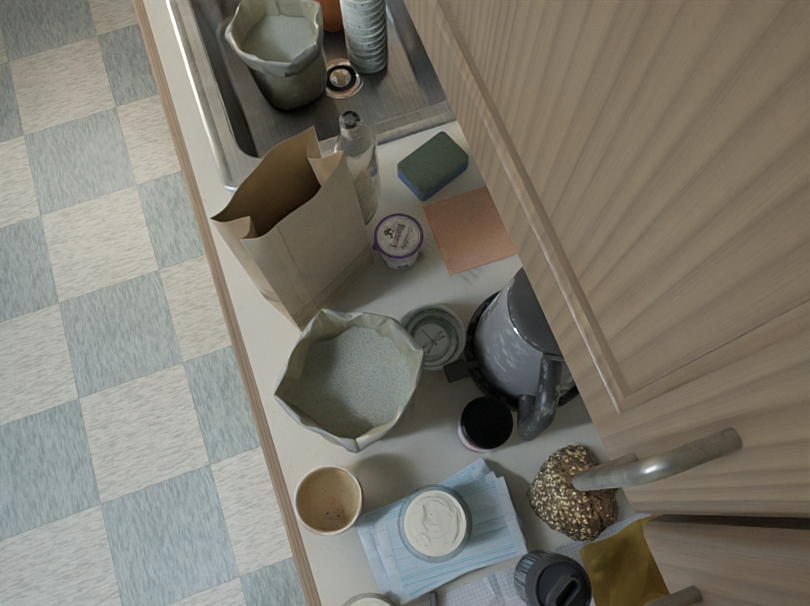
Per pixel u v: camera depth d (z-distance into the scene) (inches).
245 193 26.27
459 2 13.35
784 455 7.13
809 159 5.74
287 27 45.25
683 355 9.20
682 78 7.09
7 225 77.37
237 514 67.07
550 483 31.86
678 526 11.33
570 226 11.65
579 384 13.29
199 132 39.66
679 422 9.39
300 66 42.62
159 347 72.59
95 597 64.82
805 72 5.46
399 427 34.09
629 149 8.71
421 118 39.67
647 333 10.09
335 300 35.96
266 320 35.96
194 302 74.15
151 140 80.68
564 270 12.29
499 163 13.45
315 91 46.76
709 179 7.23
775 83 5.82
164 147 80.36
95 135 80.99
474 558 31.11
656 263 9.05
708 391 8.27
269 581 65.08
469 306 36.08
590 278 11.57
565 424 34.04
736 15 6.00
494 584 31.70
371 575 31.92
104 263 75.74
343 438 28.02
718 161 6.97
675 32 6.94
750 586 8.98
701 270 8.01
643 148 8.36
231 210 25.91
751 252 6.96
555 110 10.58
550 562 27.34
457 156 37.53
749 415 7.53
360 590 31.72
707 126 6.95
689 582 11.13
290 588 64.86
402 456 33.64
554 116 10.70
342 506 32.44
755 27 5.82
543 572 27.27
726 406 7.96
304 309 33.52
